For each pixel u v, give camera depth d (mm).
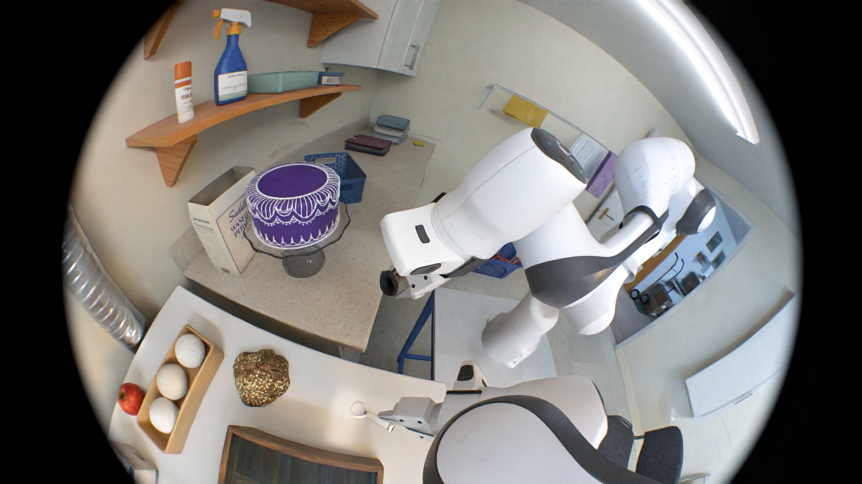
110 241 131
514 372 606
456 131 1614
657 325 1497
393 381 380
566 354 1733
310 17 407
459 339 639
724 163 699
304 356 355
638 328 2396
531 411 102
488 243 207
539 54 1040
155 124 155
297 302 481
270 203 320
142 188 197
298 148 850
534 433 86
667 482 338
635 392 1454
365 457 266
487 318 723
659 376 1263
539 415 97
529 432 87
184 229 374
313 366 349
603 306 341
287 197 343
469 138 1644
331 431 282
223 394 241
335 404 317
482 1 801
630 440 772
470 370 274
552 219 213
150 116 141
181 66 102
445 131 1624
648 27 310
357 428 300
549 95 1263
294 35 414
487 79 1268
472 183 184
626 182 236
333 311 499
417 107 1494
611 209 1757
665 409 1032
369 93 1340
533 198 157
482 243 207
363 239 694
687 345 1081
